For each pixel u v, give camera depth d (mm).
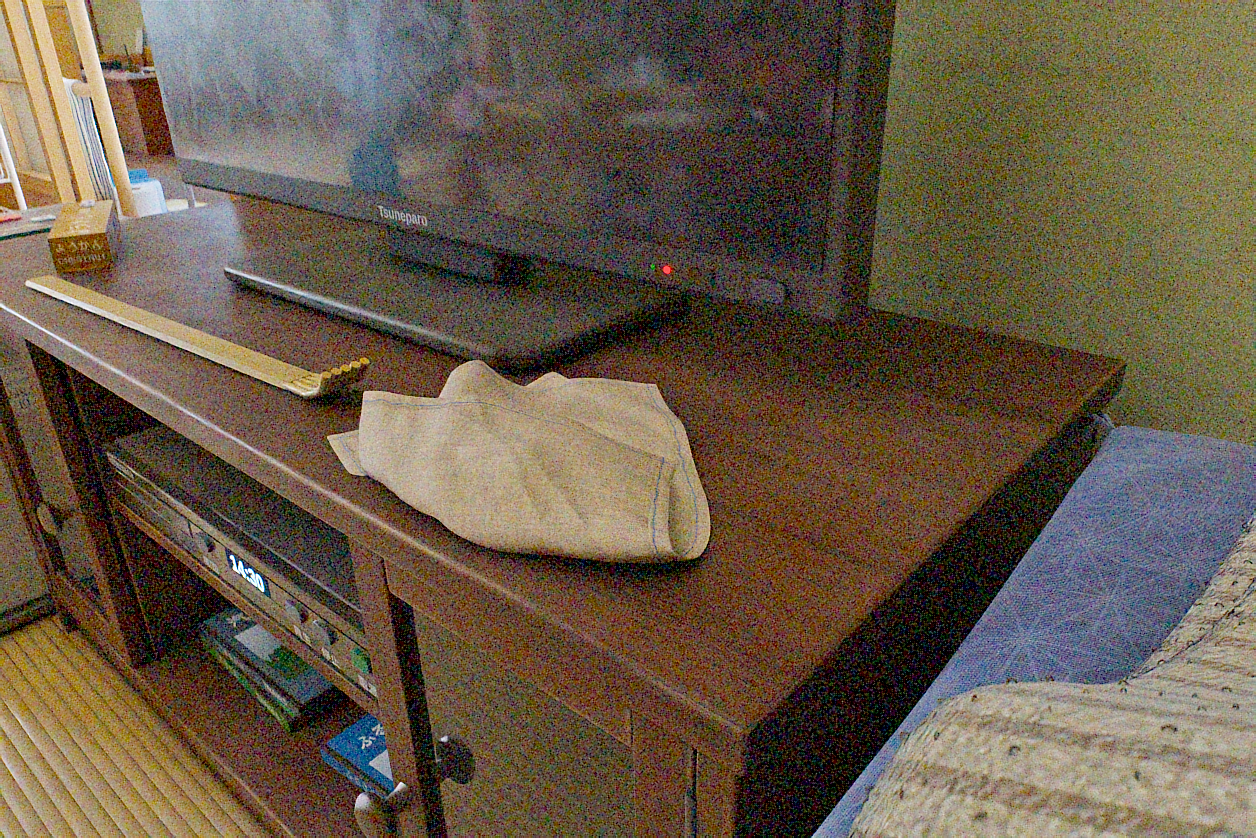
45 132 2046
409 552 428
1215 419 633
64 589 1084
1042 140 646
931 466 474
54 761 958
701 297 749
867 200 478
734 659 340
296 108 777
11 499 1127
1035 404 540
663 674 334
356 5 677
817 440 505
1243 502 392
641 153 549
